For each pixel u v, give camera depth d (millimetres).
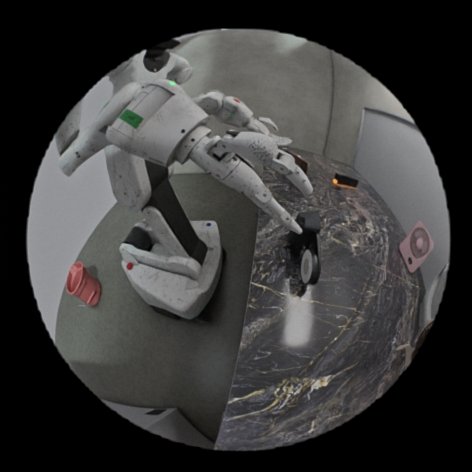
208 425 276
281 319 213
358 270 267
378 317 180
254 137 93
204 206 1585
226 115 367
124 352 565
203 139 127
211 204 1609
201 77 937
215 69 834
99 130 88
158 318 808
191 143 125
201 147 128
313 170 640
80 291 571
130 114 78
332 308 217
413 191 273
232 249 1217
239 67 803
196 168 2102
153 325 767
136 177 296
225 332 793
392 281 232
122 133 91
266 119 419
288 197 441
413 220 304
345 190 534
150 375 505
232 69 837
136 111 79
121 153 236
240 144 98
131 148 105
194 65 737
